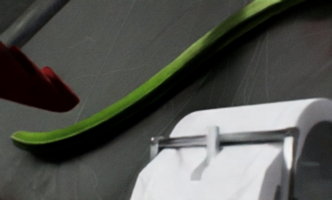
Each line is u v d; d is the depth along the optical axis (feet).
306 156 0.375
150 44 0.705
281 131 0.306
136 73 0.696
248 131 0.319
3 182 0.751
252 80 0.586
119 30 0.754
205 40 0.624
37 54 0.844
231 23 0.613
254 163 0.302
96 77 0.737
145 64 0.694
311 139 0.355
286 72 0.566
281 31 0.593
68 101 0.574
